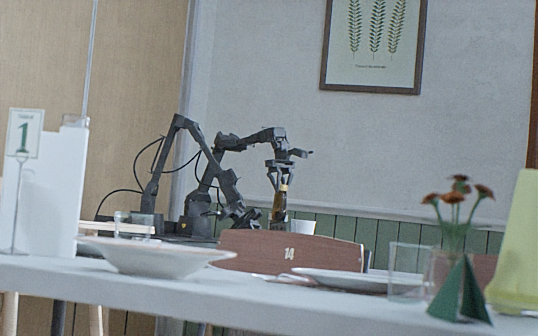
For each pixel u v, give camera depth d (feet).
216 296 6.573
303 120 19.320
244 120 19.930
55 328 10.032
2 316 16.056
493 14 17.568
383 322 6.019
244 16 20.006
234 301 6.509
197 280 7.707
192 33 20.047
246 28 19.976
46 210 8.727
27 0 17.490
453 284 6.280
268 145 19.660
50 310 18.370
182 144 20.096
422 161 18.145
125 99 19.157
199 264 7.561
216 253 7.390
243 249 11.464
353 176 18.787
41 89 17.844
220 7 20.273
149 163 19.693
